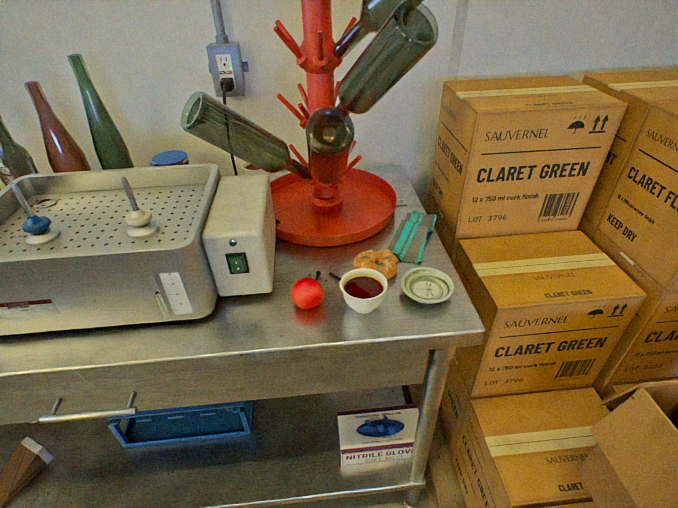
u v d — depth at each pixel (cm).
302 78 103.8
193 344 65.1
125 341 66.0
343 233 88.8
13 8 89.0
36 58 95.3
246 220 66.9
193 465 112.4
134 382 68.6
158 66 98.9
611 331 89.7
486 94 90.8
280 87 104.6
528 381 98.8
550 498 81.6
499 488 86.1
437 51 102.9
